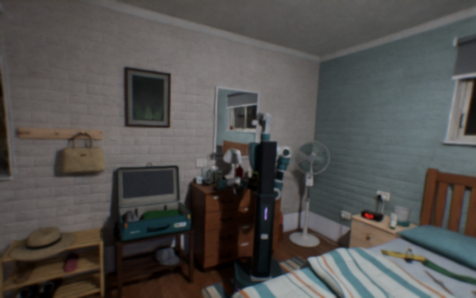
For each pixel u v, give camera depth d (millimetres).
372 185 2562
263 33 2412
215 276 2188
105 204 2096
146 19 2073
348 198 2820
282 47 2764
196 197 2305
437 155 2062
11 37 1684
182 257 2178
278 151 1820
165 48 2180
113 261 2181
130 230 1765
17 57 1707
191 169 2455
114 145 2075
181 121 2340
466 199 1914
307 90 3108
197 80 2368
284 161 1829
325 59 3047
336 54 2883
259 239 1734
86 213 2035
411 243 1816
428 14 1947
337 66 2917
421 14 1947
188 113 2364
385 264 1434
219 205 2165
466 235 1878
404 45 2270
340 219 2923
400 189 2322
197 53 2332
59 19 1791
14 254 1626
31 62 1744
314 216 3280
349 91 2778
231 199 2221
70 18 1821
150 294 1920
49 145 1853
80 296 1808
